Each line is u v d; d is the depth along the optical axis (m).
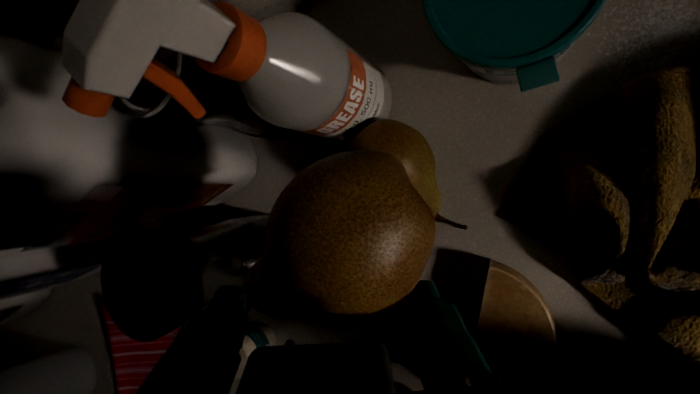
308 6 0.391
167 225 0.423
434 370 0.134
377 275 0.137
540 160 0.314
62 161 0.242
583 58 0.301
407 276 0.148
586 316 0.310
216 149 0.367
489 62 0.248
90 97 0.168
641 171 0.254
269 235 0.150
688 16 0.275
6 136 0.227
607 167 0.280
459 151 0.343
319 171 0.148
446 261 0.352
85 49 0.153
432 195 0.320
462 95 0.339
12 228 0.271
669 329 0.264
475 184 0.339
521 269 0.328
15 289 0.439
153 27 0.163
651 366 0.294
